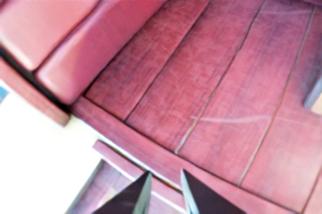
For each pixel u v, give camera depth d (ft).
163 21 2.306
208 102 1.830
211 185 1.460
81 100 1.955
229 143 1.616
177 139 1.690
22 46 1.338
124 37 2.102
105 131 1.775
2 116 2.046
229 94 1.812
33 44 1.403
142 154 1.642
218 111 1.755
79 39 1.715
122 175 1.698
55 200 1.553
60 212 1.497
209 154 1.597
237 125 1.675
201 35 2.146
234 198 1.390
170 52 2.101
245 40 2.047
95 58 1.924
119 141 1.718
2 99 2.267
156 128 1.757
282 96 1.753
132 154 1.651
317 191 1.320
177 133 1.714
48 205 1.533
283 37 2.002
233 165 1.530
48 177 1.663
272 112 1.679
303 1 2.185
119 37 2.051
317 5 2.134
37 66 1.515
